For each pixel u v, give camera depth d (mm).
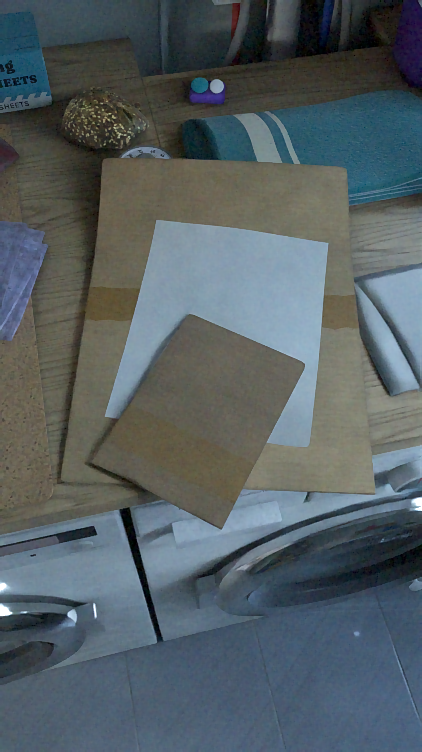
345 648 1509
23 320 750
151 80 982
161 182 833
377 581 1256
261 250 801
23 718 1425
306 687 1466
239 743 1409
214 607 1286
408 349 739
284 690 1462
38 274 790
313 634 1523
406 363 731
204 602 1079
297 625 1532
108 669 1477
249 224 810
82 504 644
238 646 1506
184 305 765
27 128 922
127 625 1240
